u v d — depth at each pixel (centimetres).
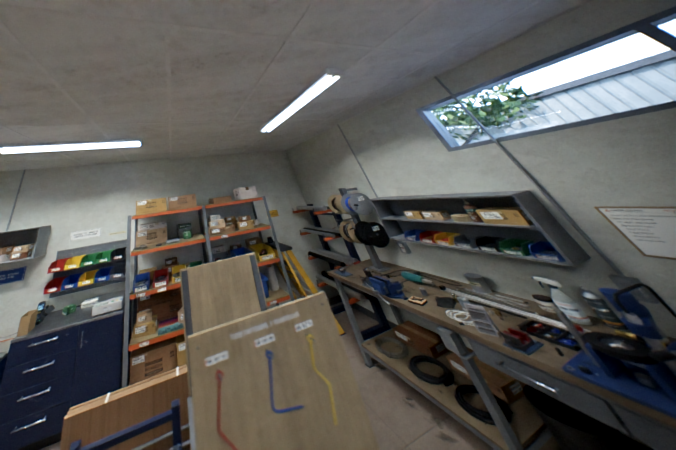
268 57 122.2
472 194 150.7
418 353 175.2
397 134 210.8
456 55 149.3
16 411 160.3
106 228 274.7
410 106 198.0
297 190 372.0
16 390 165.3
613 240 110.5
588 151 115.5
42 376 171.8
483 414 123.9
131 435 86.7
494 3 105.0
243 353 69.4
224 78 137.3
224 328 71.6
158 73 122.7
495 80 146.2
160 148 278.7
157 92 142.7
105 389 175.9
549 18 122.8
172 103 160.9
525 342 103.9
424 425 138.7
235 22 94.5
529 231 135.3
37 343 177.8
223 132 247.7
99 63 108.0
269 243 299.5
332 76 146.3
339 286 215.6
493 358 112.0
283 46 114.2
